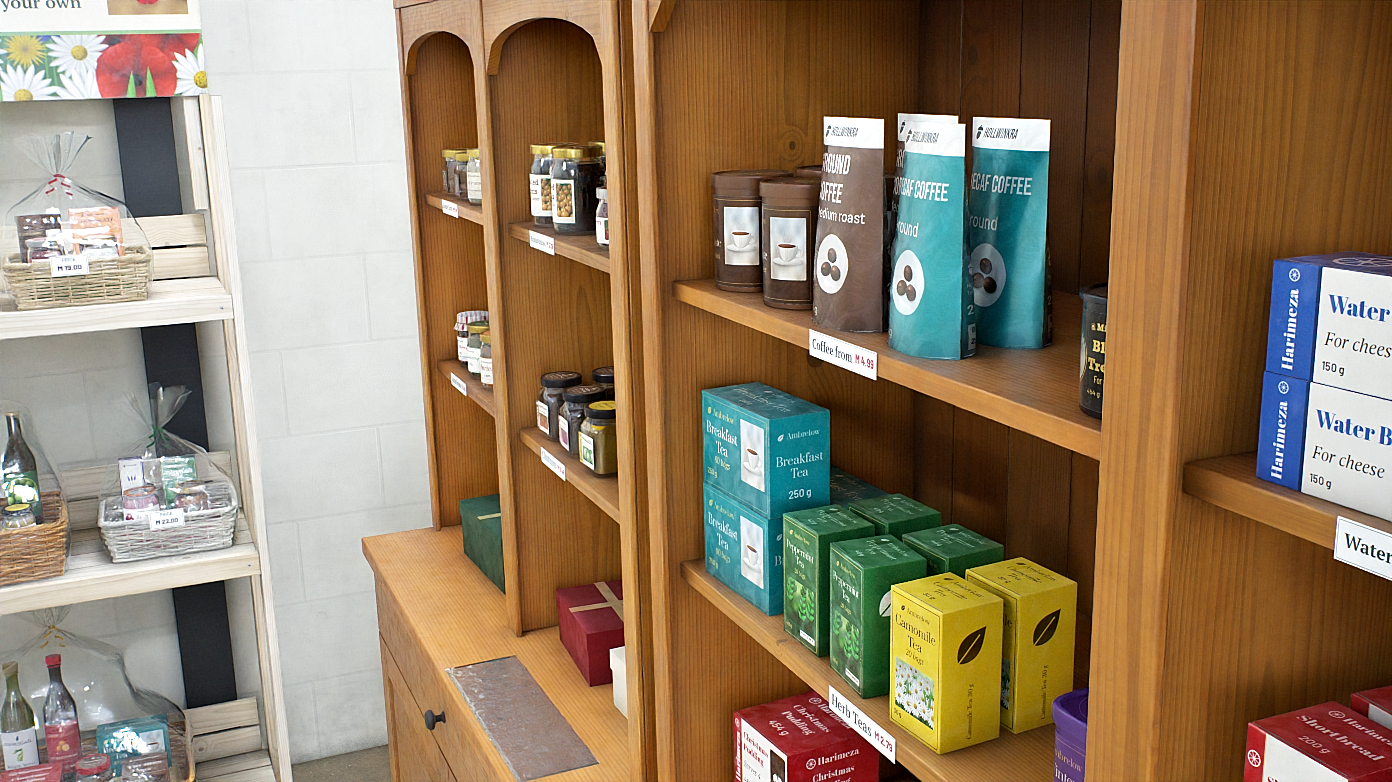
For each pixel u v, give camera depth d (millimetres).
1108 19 1317
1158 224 782
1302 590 894
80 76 2963
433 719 2283
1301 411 758
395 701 2808
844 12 1575
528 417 2259
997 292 1157
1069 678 1218
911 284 1134
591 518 2343
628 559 1722
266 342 3398
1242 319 824
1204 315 811
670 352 1578
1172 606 850
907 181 1145
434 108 2689
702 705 1696
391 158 3425
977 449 1607
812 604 1363
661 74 1503
